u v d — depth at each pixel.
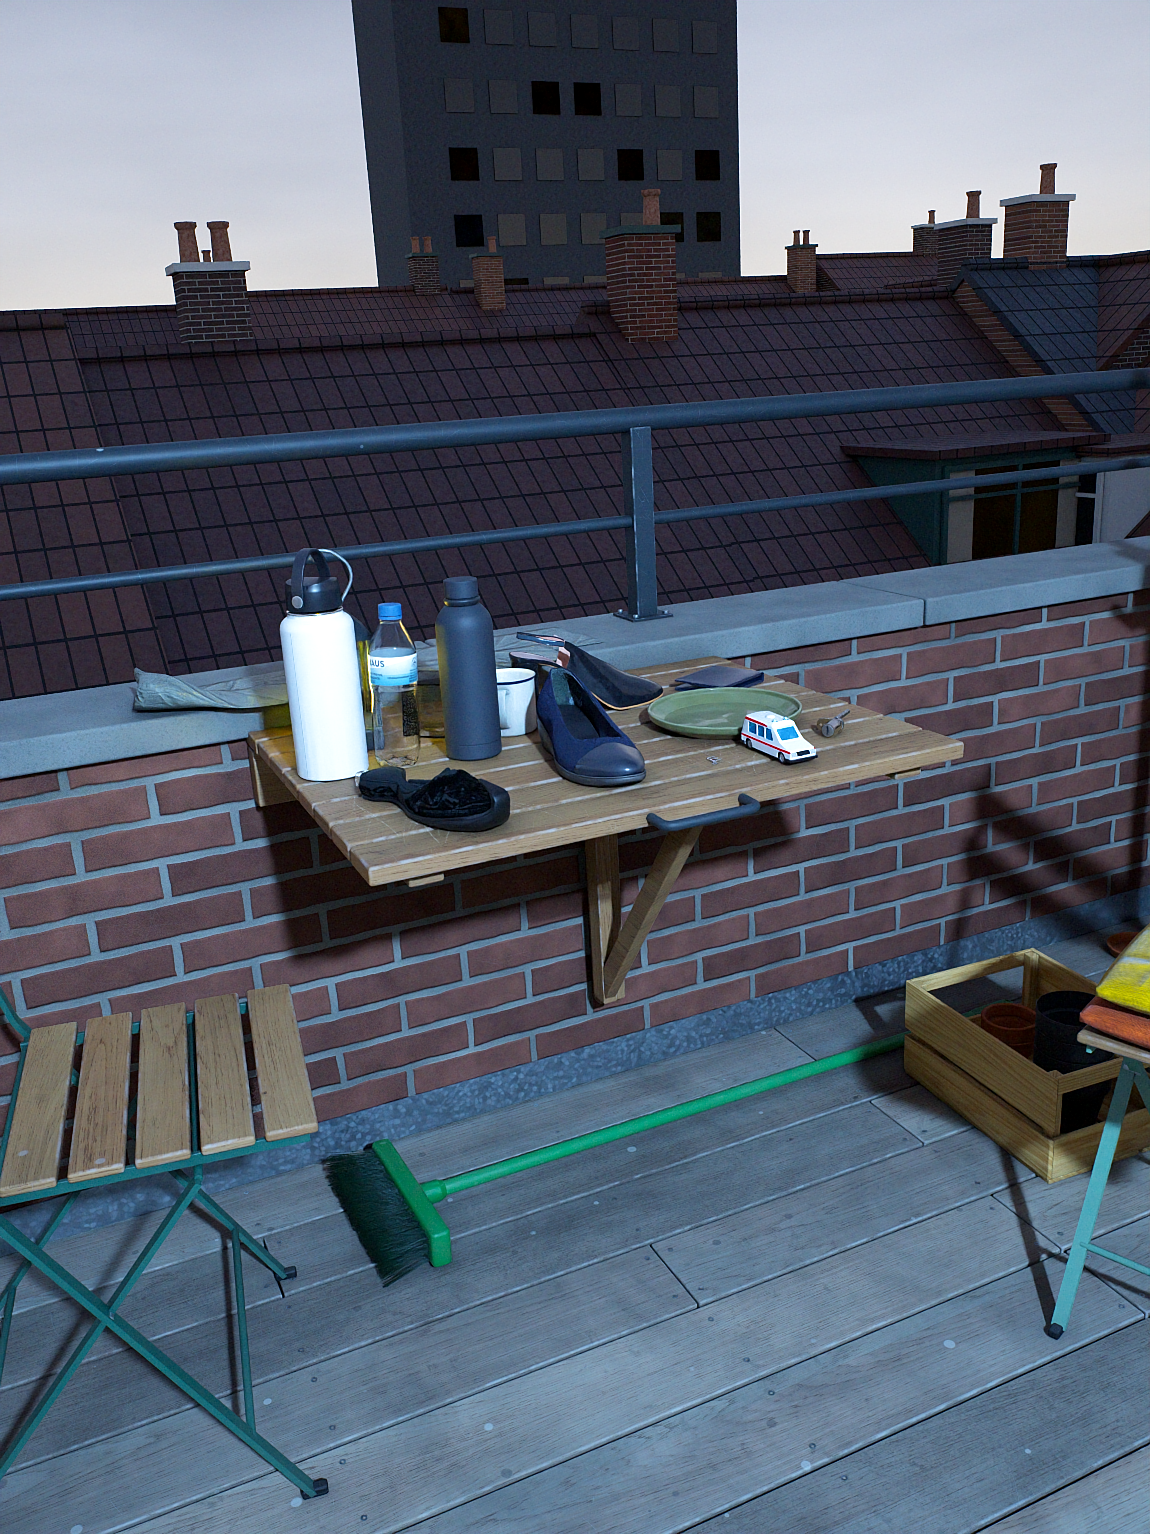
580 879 2.175
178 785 1.850
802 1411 1.551
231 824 1.897
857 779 1.559
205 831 1.884
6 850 1.774
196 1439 1.562
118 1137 1.365
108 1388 1.650
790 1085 2.237
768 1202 1.935
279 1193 2.025
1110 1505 1.403
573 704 1.707
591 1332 1.696
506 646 2.101
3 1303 1.700
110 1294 1.821
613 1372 1.628
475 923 2.112
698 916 2.298
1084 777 2.618
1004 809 2.547
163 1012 1.631
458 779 1.424
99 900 1.844
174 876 1.881
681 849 1.803
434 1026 2.128
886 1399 1.562
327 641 1.550
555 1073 2.253
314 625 1.544
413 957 2.080
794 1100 2.192
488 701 1.635
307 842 1.954
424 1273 1.826
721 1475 1.470
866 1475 1.458
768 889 2.349
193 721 1.811
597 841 2.070
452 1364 1.656
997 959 2.258
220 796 1.880
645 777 1.528
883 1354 1.631
